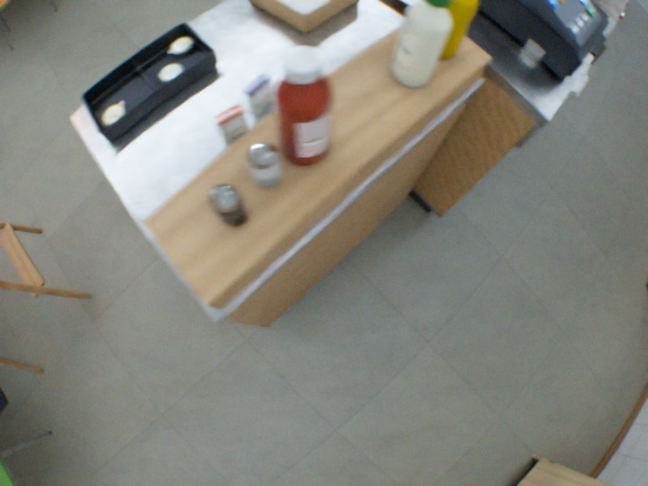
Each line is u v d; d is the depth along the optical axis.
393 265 1.509
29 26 1.920
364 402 1.382
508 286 1.493
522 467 1.292
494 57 0.706
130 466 1.281
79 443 1.288
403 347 1.434
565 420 1.339
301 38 0.701
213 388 1.385
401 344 1.437
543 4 0.580
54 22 1.900
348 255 1.516
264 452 1.326
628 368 1.386
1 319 1.407
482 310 1.469
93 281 1.472
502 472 1.291
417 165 0.972
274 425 1.355
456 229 1.548
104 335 1.419
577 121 1.717
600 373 1.388
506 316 1.462
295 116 0.409
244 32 0.705
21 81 1.765
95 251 1.504
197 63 0.633
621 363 1.395
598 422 1.324
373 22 0.717
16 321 1.410
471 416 1.363
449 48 0.563
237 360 1.414
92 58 1.775
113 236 1.521
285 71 0.360
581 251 1.534
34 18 1.943
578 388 1.375
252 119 0.652
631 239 1.555
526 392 1.381
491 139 0.882
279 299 0.975
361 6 0.730
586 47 0.614
